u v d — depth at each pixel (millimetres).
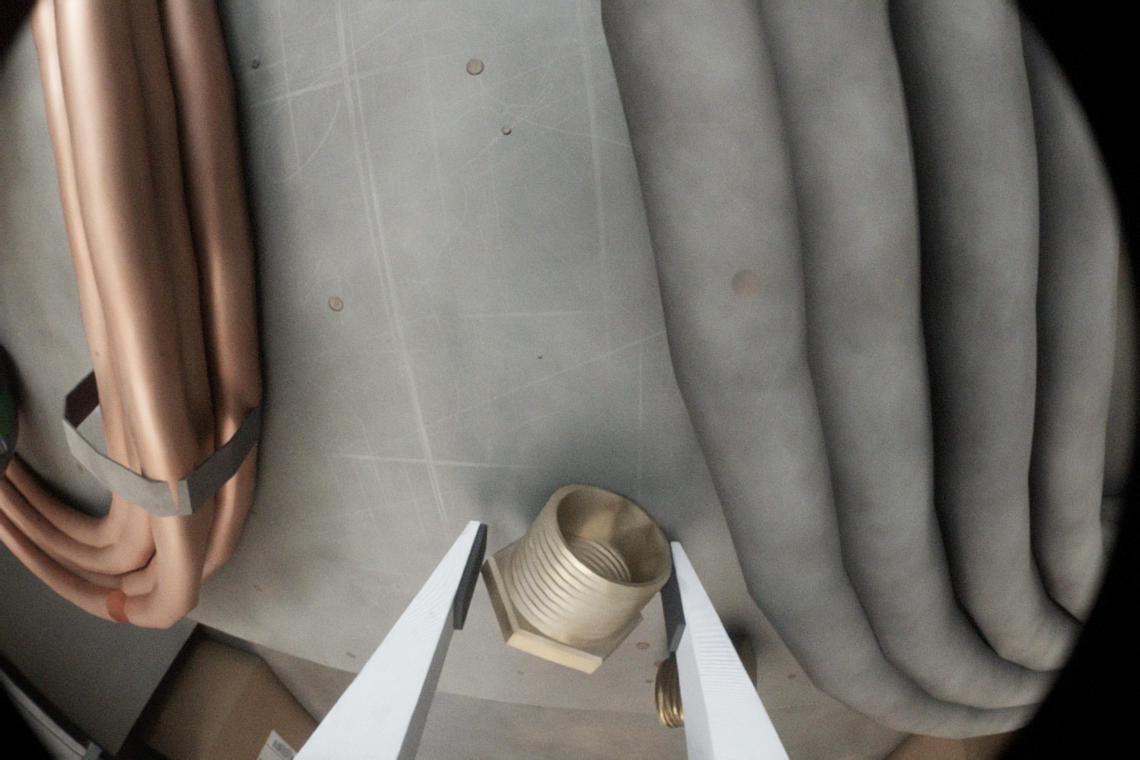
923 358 54
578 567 105
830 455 61
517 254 109
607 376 118
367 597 176
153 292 84
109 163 69
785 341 53
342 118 101
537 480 135
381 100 98
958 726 88
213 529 153
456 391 127
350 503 153
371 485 148
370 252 114
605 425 124
